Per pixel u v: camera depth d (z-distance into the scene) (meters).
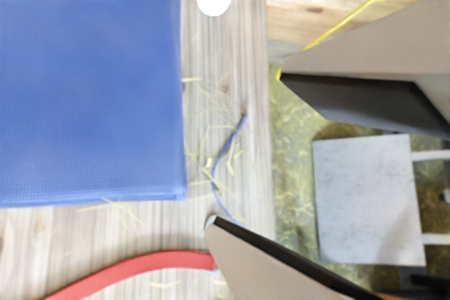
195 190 0.522
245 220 0.536
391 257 1.432
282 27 1.338
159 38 0.540
